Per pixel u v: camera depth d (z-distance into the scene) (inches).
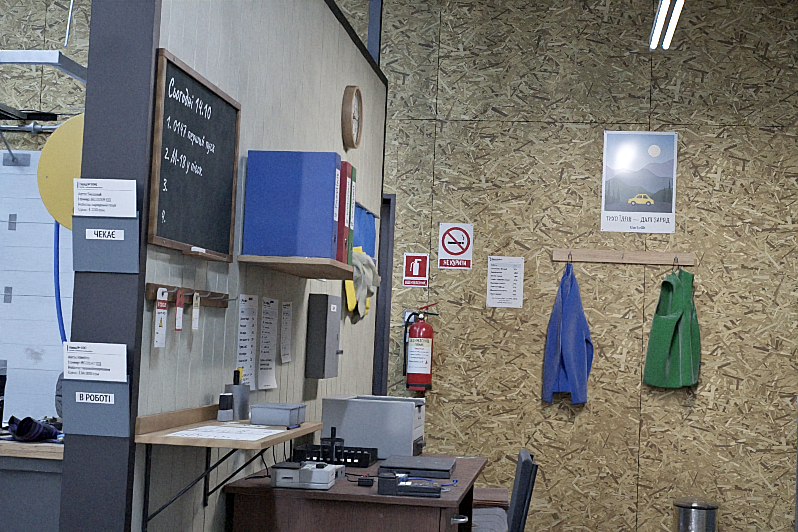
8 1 293.27
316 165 137.70
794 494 259.32
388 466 150.60
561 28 273.44
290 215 137.74
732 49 267.65
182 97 114.69
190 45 117.77
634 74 270.36
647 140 268.81
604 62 271.51
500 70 274.80
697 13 269.30
